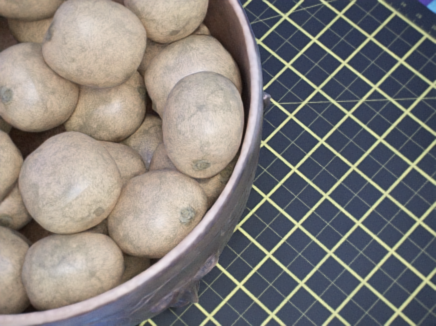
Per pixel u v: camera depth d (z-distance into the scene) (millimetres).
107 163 442
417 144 576
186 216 442
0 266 461
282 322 538
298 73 598
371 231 556
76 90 493
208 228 437
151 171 461
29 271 439
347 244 554
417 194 564
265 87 595
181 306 504
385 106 587
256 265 551
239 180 446
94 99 502
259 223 561
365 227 557
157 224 435
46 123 478
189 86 443
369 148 576
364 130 581
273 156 577
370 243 554
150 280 429
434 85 591
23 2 510
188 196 444
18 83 468
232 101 441
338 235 556
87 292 439
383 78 594
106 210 443
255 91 459
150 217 436
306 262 551
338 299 542
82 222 439
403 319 536
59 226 438
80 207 433
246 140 450
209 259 471
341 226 558
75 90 491
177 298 488
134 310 453
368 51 602
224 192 441
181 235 441
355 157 575
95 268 437
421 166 571
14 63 469
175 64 479
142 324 540
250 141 451
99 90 503
